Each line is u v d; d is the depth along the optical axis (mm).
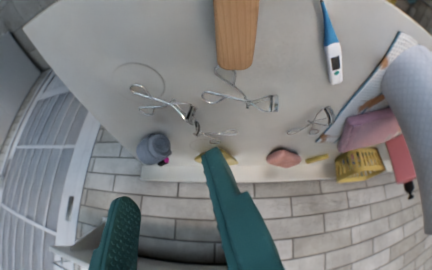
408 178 231
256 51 170
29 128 738
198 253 425
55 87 886
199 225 461
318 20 119
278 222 442
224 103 259
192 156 458
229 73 204
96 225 473
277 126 308
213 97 248
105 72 199
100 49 164
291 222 437
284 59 174
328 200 447
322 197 455
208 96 246
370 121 219
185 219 471
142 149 349
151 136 363
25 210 517
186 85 227
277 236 424
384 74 145
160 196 506
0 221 484
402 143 261
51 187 553
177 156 462
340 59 144
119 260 76
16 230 465
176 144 396
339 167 447
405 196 382
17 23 547
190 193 504
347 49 138
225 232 56
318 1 101
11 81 725
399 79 117
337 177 414
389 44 105
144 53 177
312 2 104
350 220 405
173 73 207
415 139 104
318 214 434
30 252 427
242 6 99
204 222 463
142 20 138
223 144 387
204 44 167
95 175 553
